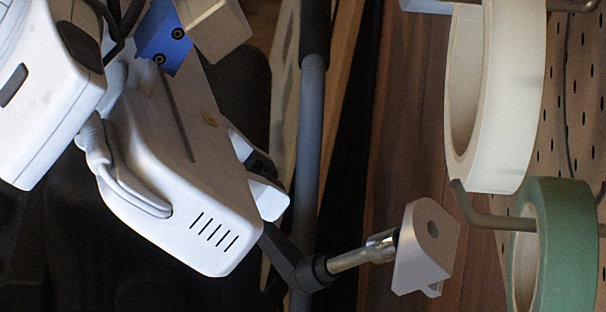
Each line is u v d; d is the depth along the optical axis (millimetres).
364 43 2282
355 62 2428
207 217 739
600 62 696
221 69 1570
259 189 830
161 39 786
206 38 754
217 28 753
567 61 765
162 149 739
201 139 788
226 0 748
